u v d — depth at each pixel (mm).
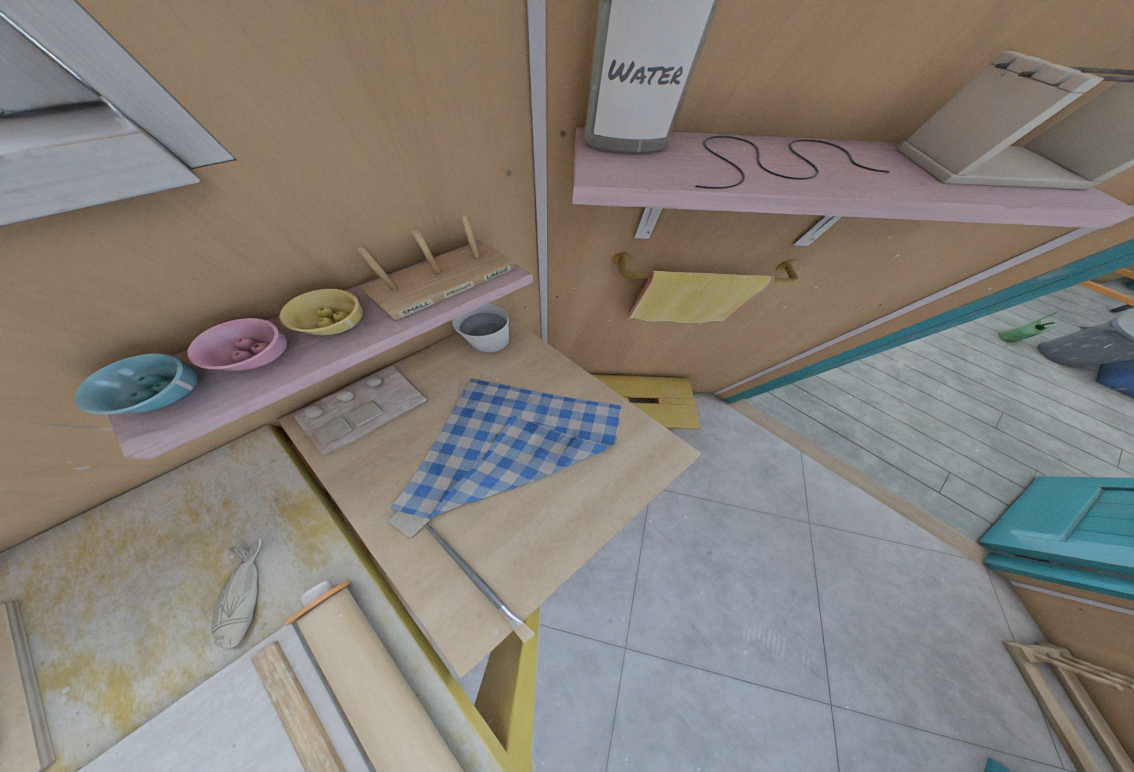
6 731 252
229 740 251
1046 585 856
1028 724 764
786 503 1041
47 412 248
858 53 241
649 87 216
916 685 798
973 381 1357
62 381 237
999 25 224
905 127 290
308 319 280
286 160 211
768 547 965
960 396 1310
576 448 394
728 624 855
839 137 301
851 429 1205
